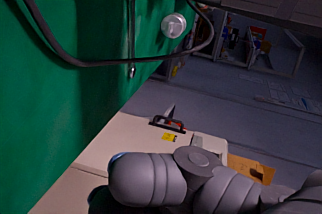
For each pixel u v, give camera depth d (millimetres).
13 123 152
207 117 2915
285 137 2847
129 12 278
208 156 134
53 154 205
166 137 1213
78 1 185
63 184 926
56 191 936
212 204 119
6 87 140
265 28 7296
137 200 118
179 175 122
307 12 162
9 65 138
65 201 939
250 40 5364
